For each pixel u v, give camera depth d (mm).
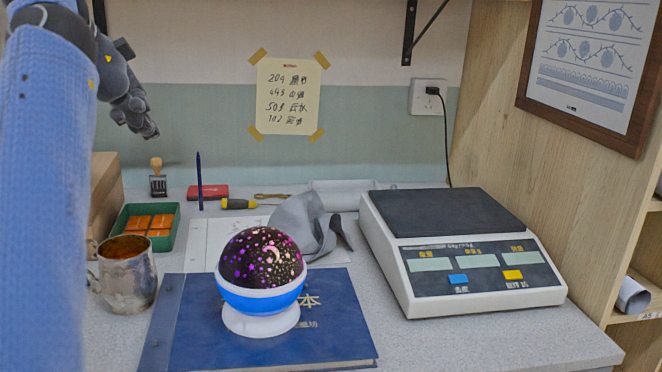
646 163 603
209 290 696
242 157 1112
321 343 603
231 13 981
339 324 641
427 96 1099
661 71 555
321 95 1087
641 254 807
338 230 914
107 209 868
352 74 1081
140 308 671
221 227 925
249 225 939
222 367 553
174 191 1081
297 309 649
